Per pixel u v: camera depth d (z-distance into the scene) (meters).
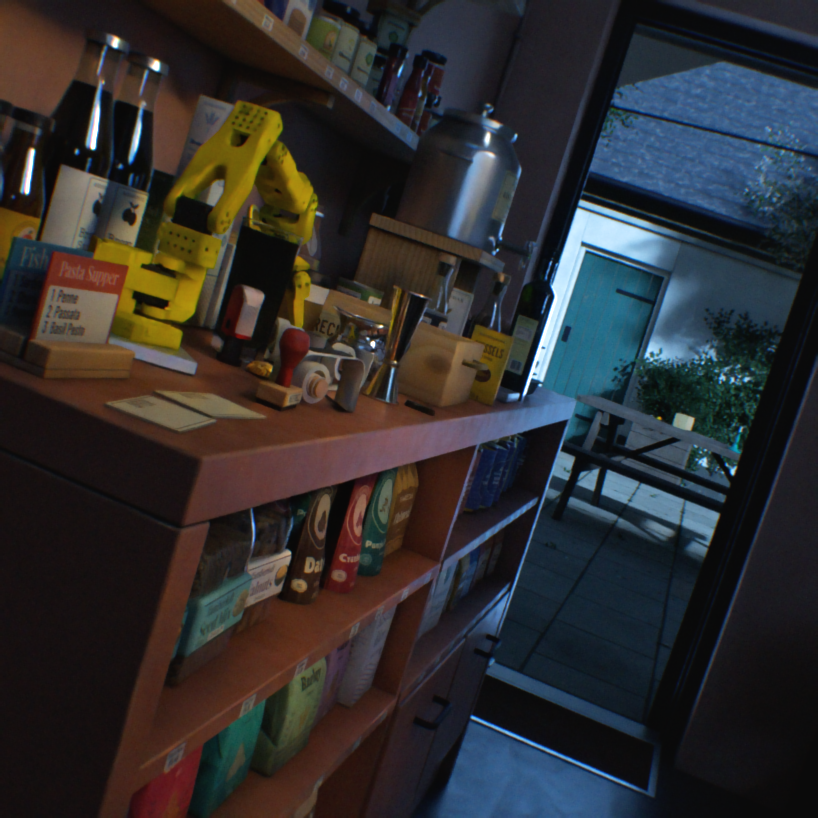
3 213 1.014
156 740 0.847
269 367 1.168
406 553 1.694
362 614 1.329
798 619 3.367
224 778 1.210
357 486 1.368
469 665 2.447
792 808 3.350
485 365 1.565
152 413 0.774
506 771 3.009
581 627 4.771
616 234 11.807
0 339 0.779
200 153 1.097
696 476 8.158
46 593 0.738
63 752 0.739
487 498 2.244
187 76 1.718
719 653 3.429
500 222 1.930
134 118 1.166
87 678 0.732
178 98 1.715
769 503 3.377
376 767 1.774
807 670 3.366
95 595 0.728
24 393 0.736
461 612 2.320
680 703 3.612
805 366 3.478
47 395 0.732
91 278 0.827
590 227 11.872
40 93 1.395
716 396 11.456
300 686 1.345
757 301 11.477
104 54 1.495
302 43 1.542
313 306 1.418
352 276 2.763
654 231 11.709
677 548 7.785
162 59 1.635
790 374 3.522
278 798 1.292
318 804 1.777
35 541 0.738
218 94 1.816
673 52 4.811
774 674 3.391
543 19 3.490
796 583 3.365
